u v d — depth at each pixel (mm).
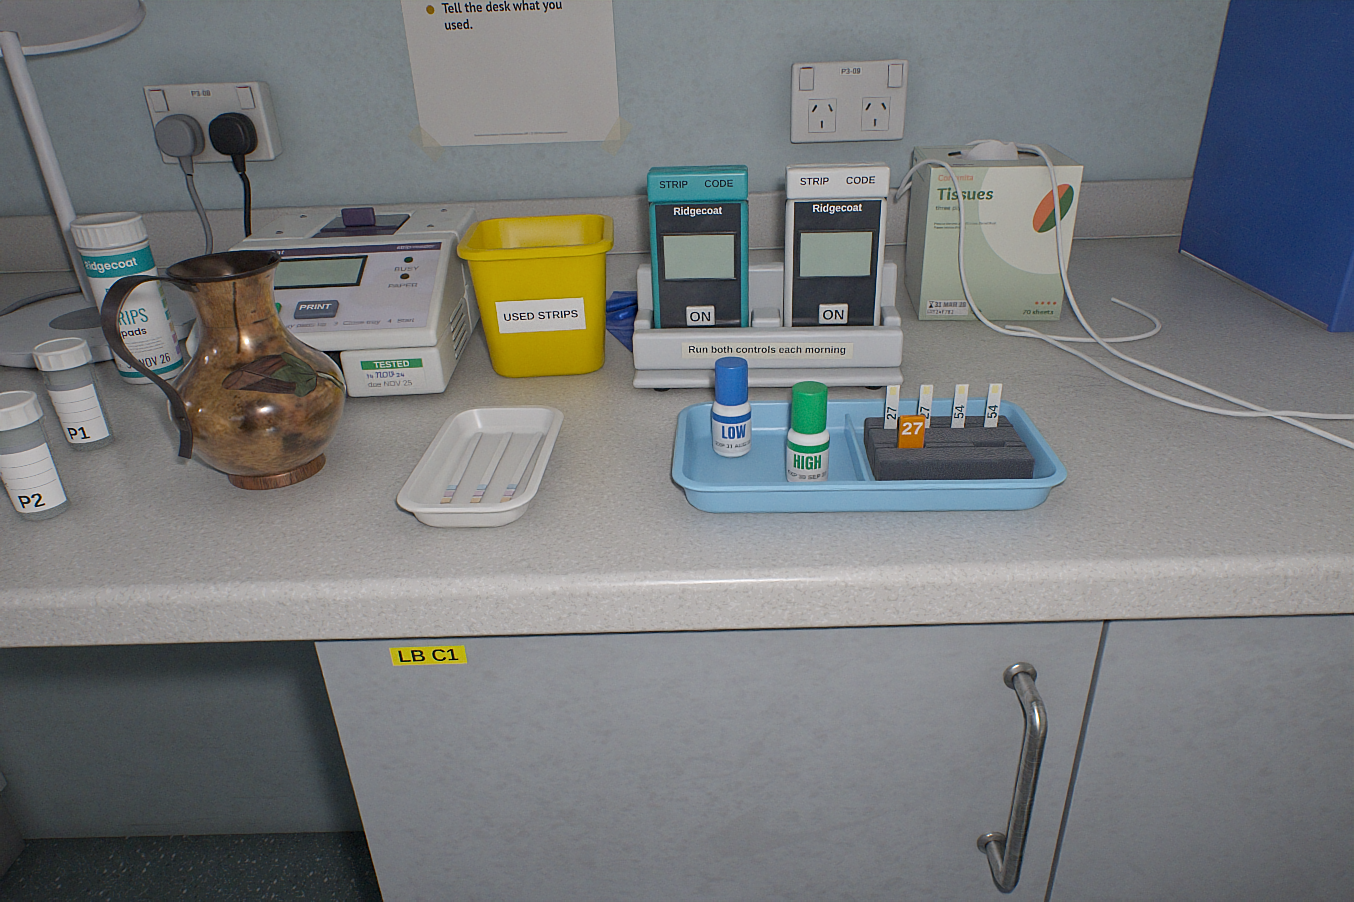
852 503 489
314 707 1325
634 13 919
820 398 489
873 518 489
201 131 932
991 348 712
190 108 928
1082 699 505
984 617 455
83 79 947
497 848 557
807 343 642
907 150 979
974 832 551
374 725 513
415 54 936
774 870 566
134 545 489
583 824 548
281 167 986
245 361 506
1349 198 694
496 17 920
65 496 541
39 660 1286
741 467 540
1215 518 478
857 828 549
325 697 1316
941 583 446
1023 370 669
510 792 536
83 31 771
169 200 1002
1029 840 554
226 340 504
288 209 989
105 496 539
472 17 920
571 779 531
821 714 509
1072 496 504
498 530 491
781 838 553
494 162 984
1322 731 515
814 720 511
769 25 924
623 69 943
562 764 526
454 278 702
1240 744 520
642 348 650
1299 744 520
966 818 546
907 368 680
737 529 484
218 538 492
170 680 1302
